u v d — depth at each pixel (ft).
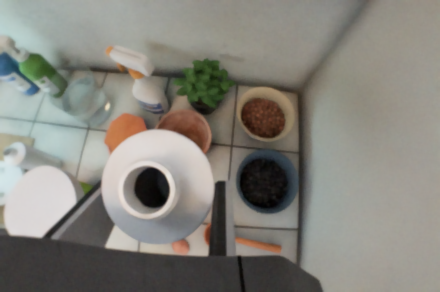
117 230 1.577
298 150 1.956
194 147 0.330
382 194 0.915
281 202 1.692
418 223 0.682
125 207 0.242
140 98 1.663
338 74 1.465
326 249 1.319
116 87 1.976
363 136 1.128
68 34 1.560
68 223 0.231
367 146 1.082
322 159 1.590
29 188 0.697
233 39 1.600
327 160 1.511
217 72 1.660
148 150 0.312
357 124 1.196
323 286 1.244
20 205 0.670
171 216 0.299
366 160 1.077
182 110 1.593
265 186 1.744
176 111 1.586
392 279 0.740
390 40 0.935
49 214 0.683
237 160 1.870
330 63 1.597
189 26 1.500
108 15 1.392
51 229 0.215
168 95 2.002
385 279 0.775
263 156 1.791
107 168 0.304
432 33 0.690
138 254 0.164
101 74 2.006
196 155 0.327
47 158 1.492
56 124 1.791
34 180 0.710
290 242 1.687
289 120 1.877
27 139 1.694
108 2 1.280
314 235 1.523
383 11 0.979
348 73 1.333
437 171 0.640
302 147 2.014
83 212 0.260
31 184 0.703
